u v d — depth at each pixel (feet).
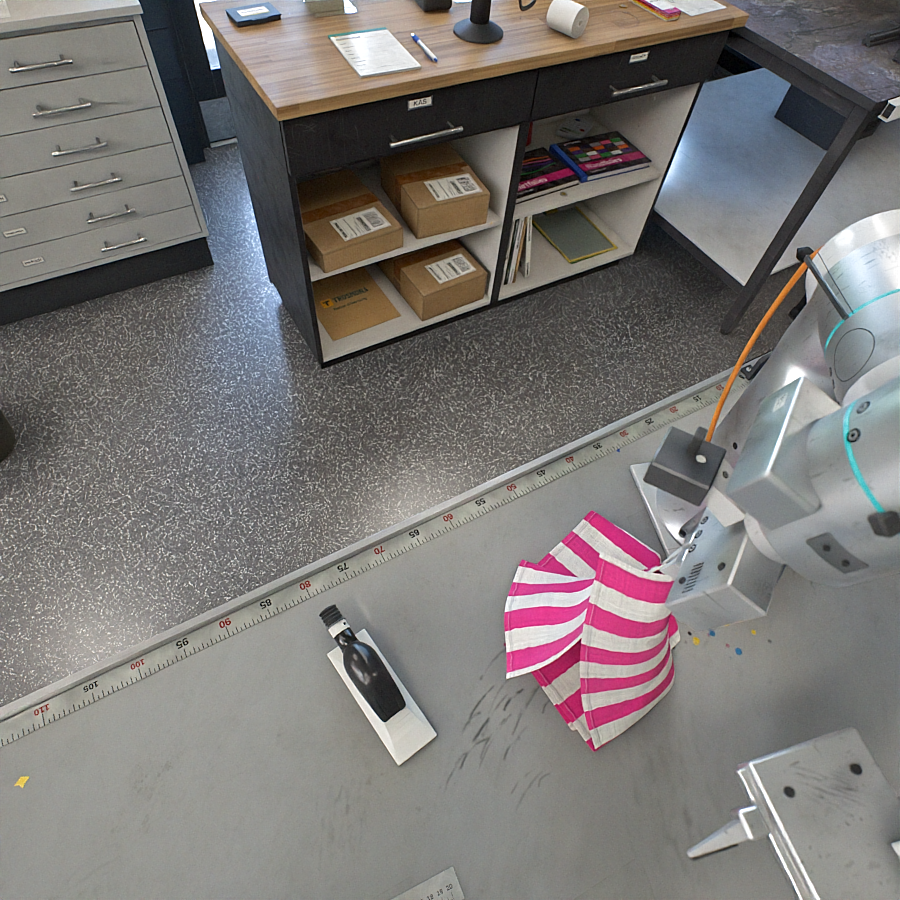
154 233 6.777
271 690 2.149
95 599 5.191
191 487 5.860
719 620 1.337
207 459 6.047
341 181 6.005
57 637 4.993
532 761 2.083
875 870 1.017
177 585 5.314
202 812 1.928
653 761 2.109
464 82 4.565
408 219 5.951
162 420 6.266
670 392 6.982
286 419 6.385
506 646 2.219
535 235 7.846
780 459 1.087
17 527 5.501
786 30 5.803
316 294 6.943
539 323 7.449
